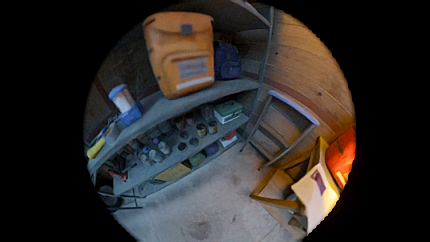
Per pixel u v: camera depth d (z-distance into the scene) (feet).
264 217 1.602
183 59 0.619
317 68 0.481
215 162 3.287
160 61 0.543
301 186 0.585
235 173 2.952
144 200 1.754
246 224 1.528
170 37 0.388
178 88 0.832
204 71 0.881
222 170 3.052
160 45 0.401
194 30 0.434
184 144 1.918
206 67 0.853
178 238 0.982
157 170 1.494
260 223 1.458
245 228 1.414
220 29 0.969
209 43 0.683
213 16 0.443
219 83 1.507
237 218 1.740
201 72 0.868
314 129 1.079
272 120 2.177
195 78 0.883
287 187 1.849
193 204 2.101
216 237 1.209
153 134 1.759
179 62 0.619
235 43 1.548
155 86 1.456
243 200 2.205
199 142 2.078
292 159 1.947
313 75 0.638
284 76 1.219
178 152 1.867
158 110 0.900
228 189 2.533
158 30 0.246
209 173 2.966
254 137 3.312
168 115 0.897
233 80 1.713
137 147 1.563
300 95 1.119
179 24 0.294
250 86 1.509
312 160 0.916
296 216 0.391
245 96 2.647
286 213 1.204
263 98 2.084
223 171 3.024
